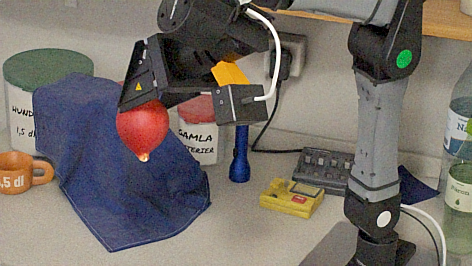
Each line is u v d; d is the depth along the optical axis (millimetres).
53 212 1835
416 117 1979
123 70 2113
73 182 1844
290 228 1825
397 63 1478
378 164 1569
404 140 2005
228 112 1324
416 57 1494
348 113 2015
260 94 1364
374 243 1656
